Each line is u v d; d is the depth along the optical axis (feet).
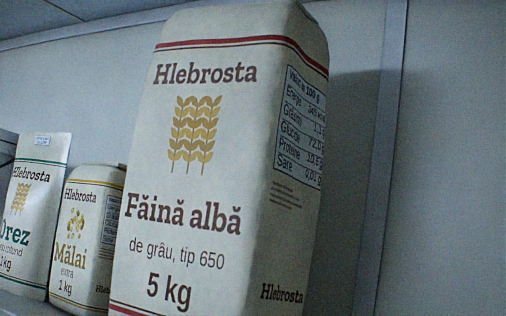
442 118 2.267
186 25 2.165
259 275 1.827
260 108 1.896
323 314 2.395
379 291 2.280
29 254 2.529
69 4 3.432
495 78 2.168
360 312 2.296
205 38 2.091
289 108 1.936
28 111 3.894
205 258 1.893
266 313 1.869
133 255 2.061
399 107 2.381
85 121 3.493
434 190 2.232
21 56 4.102
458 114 2.231
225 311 1.822
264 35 1.958
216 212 1.902
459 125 2.221
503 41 2.173
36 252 2.536
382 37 2.483
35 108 3.848
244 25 2.029
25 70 4.027
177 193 2.000
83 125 3.497
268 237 1.859
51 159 2.648
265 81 1.903
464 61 2.254
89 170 2.415
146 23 3.332
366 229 2.352
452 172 2.204
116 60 3.436
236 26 2.045
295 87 1.962
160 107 2.111
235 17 2.066
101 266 2.265
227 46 2.032
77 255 2.309
